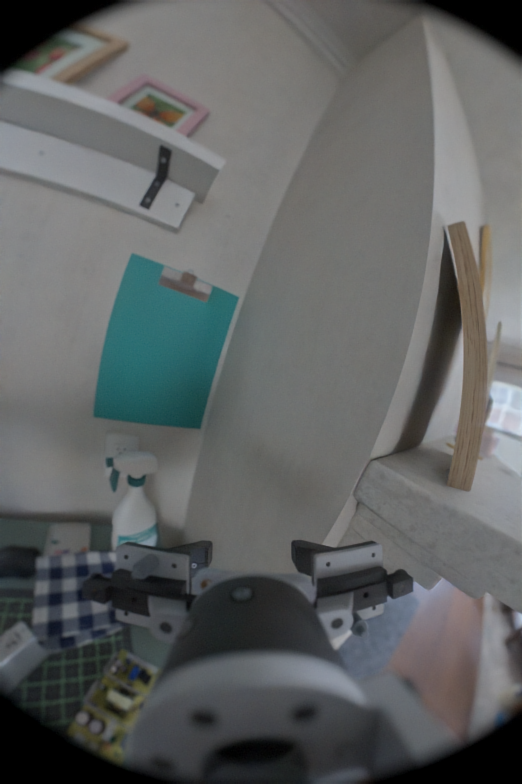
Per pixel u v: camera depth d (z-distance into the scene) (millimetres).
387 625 656
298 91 271
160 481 408
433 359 187
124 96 116
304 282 248
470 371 120
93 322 263
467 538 73
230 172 299
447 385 302
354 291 180
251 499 248
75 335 251
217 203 312
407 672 373
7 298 165
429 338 160
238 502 272
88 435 298
